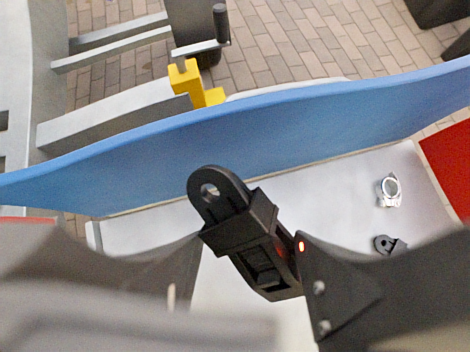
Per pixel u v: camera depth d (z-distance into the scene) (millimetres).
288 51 1066
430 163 352
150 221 354
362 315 53
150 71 1064
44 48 566
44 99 519
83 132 474
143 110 482
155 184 260
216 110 152
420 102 208
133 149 162
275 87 207
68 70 589
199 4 553
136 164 190
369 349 51
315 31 1111
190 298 110
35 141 463
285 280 120
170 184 276
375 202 347
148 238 347
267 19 1146
